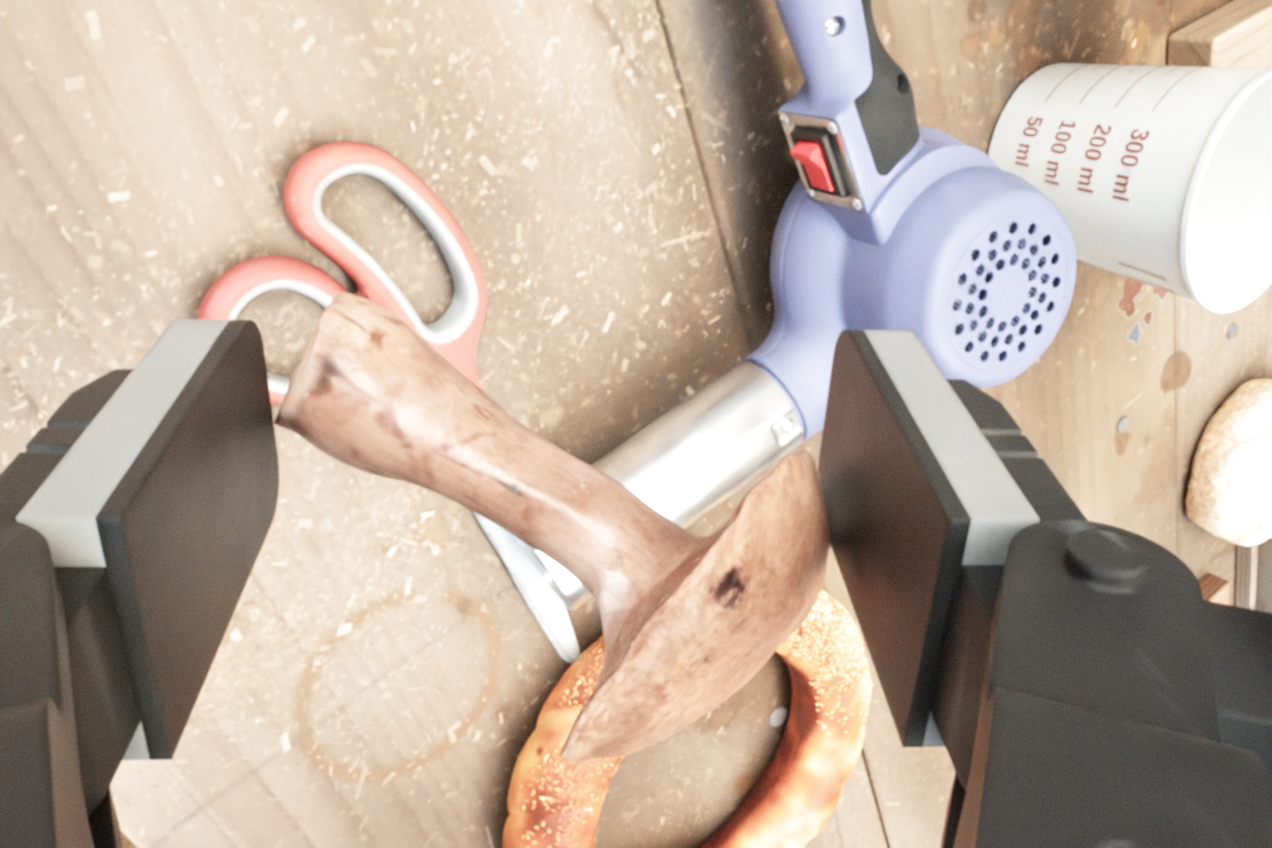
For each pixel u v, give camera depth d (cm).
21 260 26.5
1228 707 6.9
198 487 9.0
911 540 8.8
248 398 10.4
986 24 43.0
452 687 38.7
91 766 7.4
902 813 59.9
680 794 48.1
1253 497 63.3
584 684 39.5
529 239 34.4
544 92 33.0
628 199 36.1
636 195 36.2
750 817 49.4
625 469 35.3
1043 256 35.8
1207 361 62.8
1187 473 66.0
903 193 33.5
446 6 30.4
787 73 38.1
